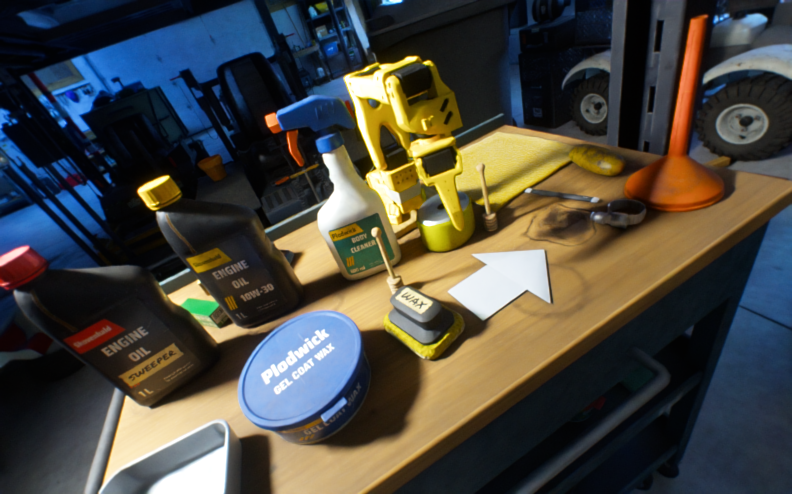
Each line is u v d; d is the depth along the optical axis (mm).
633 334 409
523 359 353
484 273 464
